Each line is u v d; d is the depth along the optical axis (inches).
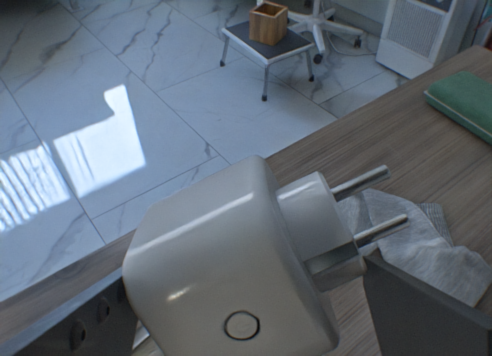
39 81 86.83
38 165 69.13
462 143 18.90
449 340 3.16
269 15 81.19
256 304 4.31
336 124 19.90
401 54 84.73
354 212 15.93
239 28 84.58
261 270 4.17
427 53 79.90
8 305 13.46
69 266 14.47
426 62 80.94
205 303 4.31
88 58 93.28
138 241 4.78
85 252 57.04
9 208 62.63
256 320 4.40
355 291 13.75
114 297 4.26
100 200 63.66
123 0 115.03
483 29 79.47
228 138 73.73
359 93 83.23
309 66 83.79
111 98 82.43
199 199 4.99
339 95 82.78
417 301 3.74
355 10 101.85
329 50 95.25
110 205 62.95
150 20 106.36
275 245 4.10
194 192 5.31
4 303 13.51
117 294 4.35
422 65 81.95
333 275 4.75
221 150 71.52
